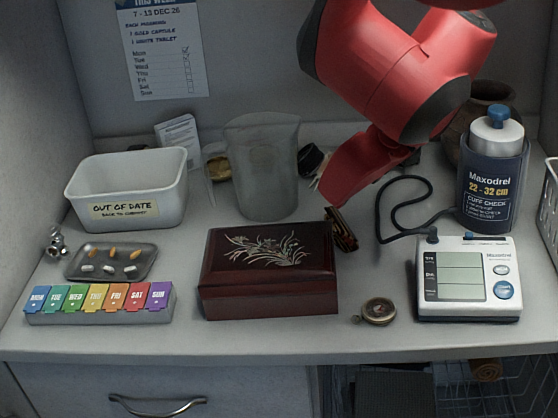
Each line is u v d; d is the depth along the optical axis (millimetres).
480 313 708
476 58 576
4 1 810
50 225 892
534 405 1091
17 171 857
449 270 740
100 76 1072
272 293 739
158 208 922
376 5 969
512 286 711
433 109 537
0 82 808
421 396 1069
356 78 555
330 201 718
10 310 818
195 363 738
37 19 917
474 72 601
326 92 1073
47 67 957
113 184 1039
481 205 838
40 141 933
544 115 1044
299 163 1008
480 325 720
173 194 913
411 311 754
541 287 763
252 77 1062
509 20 966
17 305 827
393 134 570
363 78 551
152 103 1103
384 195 978
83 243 923
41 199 933
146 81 1074
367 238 888
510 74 1028
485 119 836
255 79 1065
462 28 555
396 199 965
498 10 957
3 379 816
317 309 756
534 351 698
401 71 536
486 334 707
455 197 898
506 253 745
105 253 912
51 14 967
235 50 1032
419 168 1038
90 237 954
